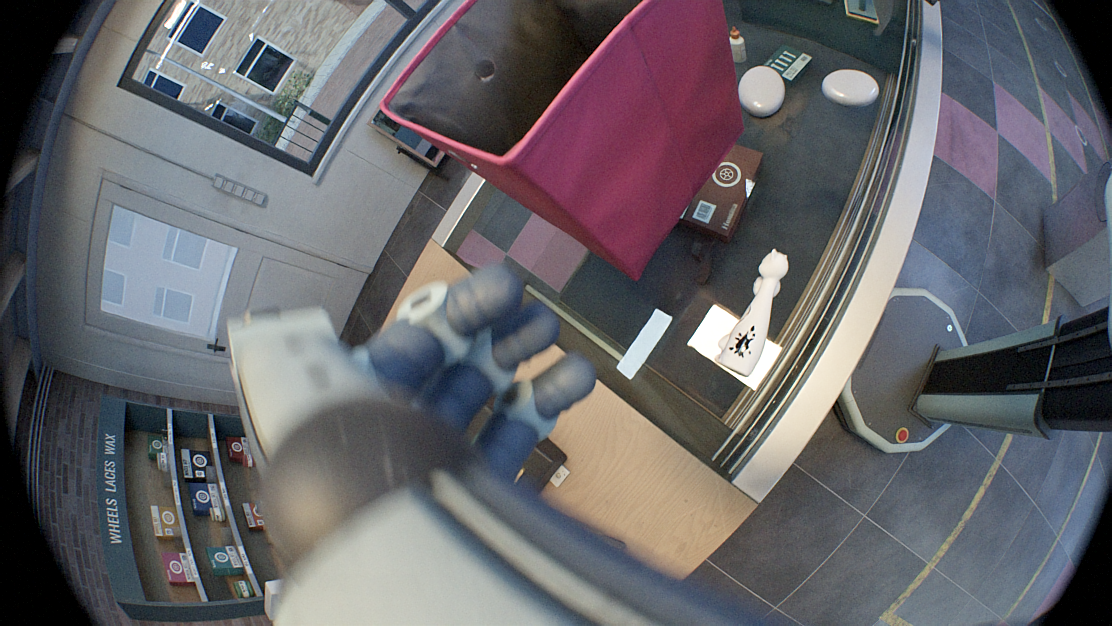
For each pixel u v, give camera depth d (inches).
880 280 11.89
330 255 81.52
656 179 12.98
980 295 28.64
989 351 15.22
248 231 60.22
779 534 38.20
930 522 25.86
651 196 13.42
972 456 24.61
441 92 14.76
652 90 9.86
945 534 23.32
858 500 33.81
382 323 86.80
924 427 25.49
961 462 25.64
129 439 32.25
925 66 10.61
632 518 14.96
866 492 33.51
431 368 2.46
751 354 11.79
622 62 8.25
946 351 24.09
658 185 13.39
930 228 34.98
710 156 15.37
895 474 31.83
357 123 68.77
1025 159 20.98
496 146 18.84
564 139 8.66
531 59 16.64
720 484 13.59
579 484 16.57
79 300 22.23
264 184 58.64
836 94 13.18
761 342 11.92
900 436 26.79
